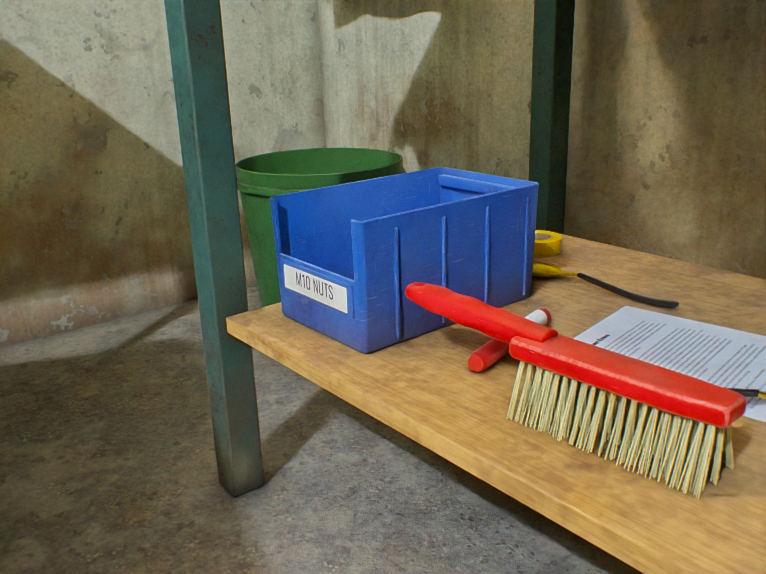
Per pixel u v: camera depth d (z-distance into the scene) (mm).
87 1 1260
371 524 803
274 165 1326
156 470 916
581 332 720
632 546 429
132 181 1378
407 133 1409
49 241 1311
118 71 1317
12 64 1211
